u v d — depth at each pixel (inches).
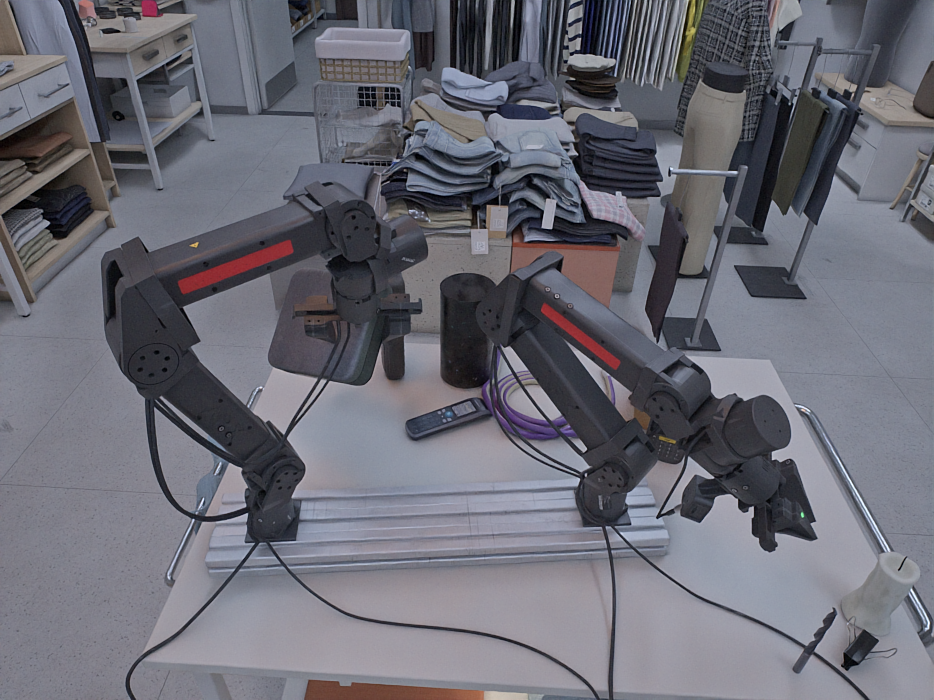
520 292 32.72
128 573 72.56
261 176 165.41
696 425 29.44
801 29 183.23
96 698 61.61
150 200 152.60
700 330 107.13
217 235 26.54
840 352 108.66
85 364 102.53
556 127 110.05
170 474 84.43
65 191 128.84
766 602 34.96
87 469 84.85
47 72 116.02
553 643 32.91
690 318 115.29
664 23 166.94
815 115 104.60
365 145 132.46
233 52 195.36
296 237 27.33
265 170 168.69
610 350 30.95
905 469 87.39
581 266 101.93
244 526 36.77
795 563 36.97
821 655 32.61
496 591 35.23
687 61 172.05
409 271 104.09
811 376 103.31
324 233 28.15
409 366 50.96
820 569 36.67
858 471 86.96
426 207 102.16
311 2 309.57
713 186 115.15
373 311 33.25
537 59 171.89
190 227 141.64
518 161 94.02
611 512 36.39
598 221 100.58
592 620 33.96
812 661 32.35
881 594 32.13
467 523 36.88
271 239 26.70
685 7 162.93
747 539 38.26
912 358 107.66
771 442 27.35
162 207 149.61
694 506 32.38
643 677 31.59
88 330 109.97
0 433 89.87
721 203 156.92
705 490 32.30
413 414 46.51
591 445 34.74
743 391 49.21
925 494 83.88
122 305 23.83
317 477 41.57
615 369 31.32
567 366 34.50
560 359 34.48
